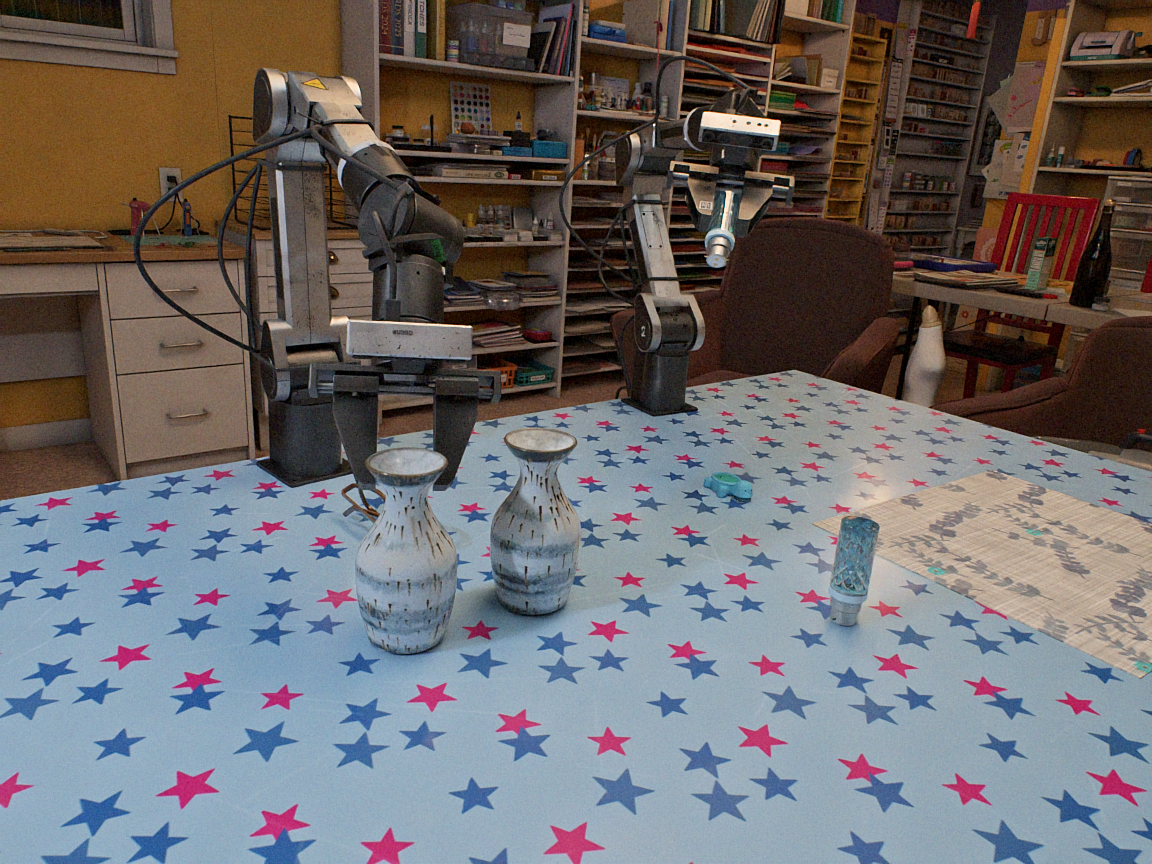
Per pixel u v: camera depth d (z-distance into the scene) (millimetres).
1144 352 2168
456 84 3528
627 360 2682
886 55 5100
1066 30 4013
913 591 813
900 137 5410
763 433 1257
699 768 559
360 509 855
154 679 614
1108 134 4252
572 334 3911
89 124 2807
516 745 570
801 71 4353
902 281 2982
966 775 569
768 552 875
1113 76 4199
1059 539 948
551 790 532
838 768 568
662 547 871
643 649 690
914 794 548
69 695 591
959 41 5426
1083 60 4000
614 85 3995
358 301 3071
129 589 730
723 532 915
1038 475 1153
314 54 3165
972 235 5953
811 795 542
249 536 838
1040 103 4152
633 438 1198
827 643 715
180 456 2799
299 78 813
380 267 688
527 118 3778
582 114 3603
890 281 2680
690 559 849
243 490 944
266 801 509
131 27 2907
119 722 568
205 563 781
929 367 2310
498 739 575
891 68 5132
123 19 2888
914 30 5100
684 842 498
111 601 710
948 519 984
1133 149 4106
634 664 669
